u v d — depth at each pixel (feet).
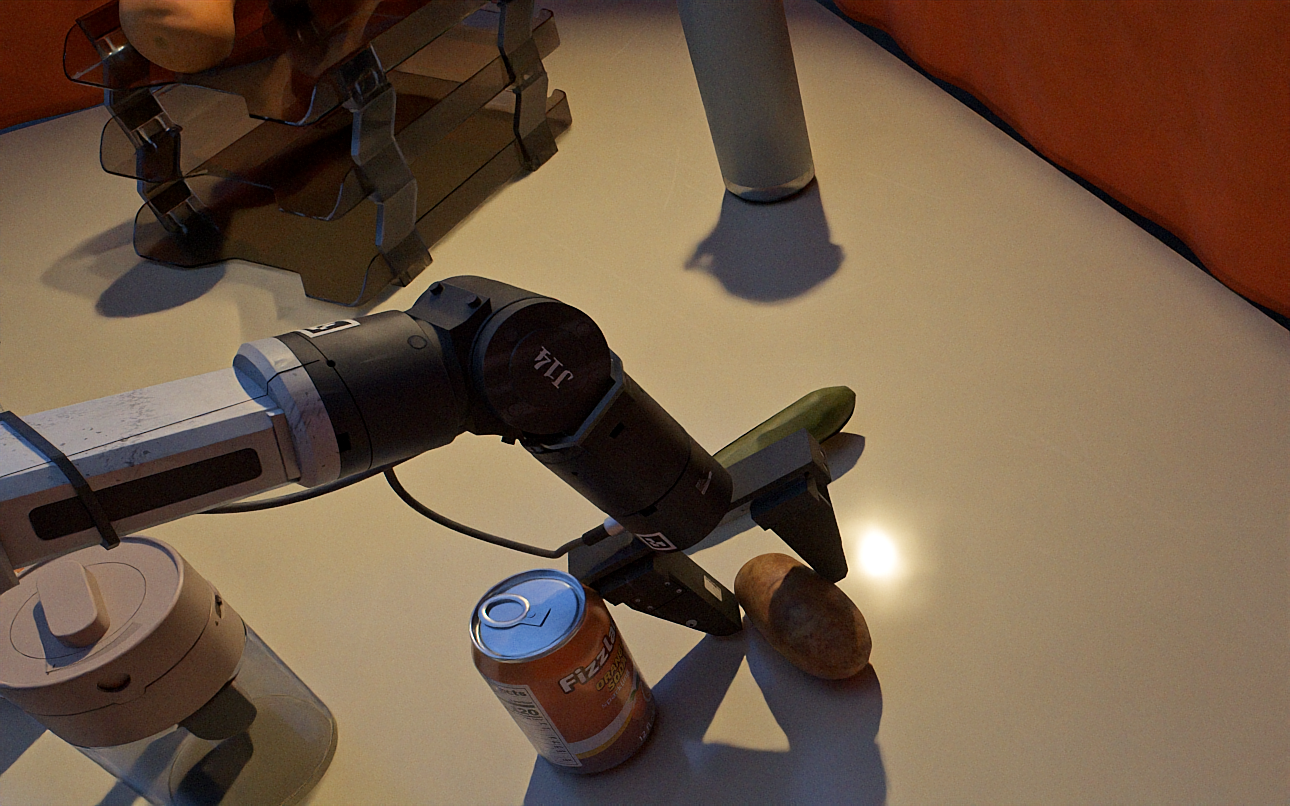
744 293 2.898
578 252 3.024
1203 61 2.616
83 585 1.652
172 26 2.632
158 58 2.683
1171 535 2.346
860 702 2.091
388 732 2.063
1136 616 2.211
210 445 1.281
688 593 2.038
